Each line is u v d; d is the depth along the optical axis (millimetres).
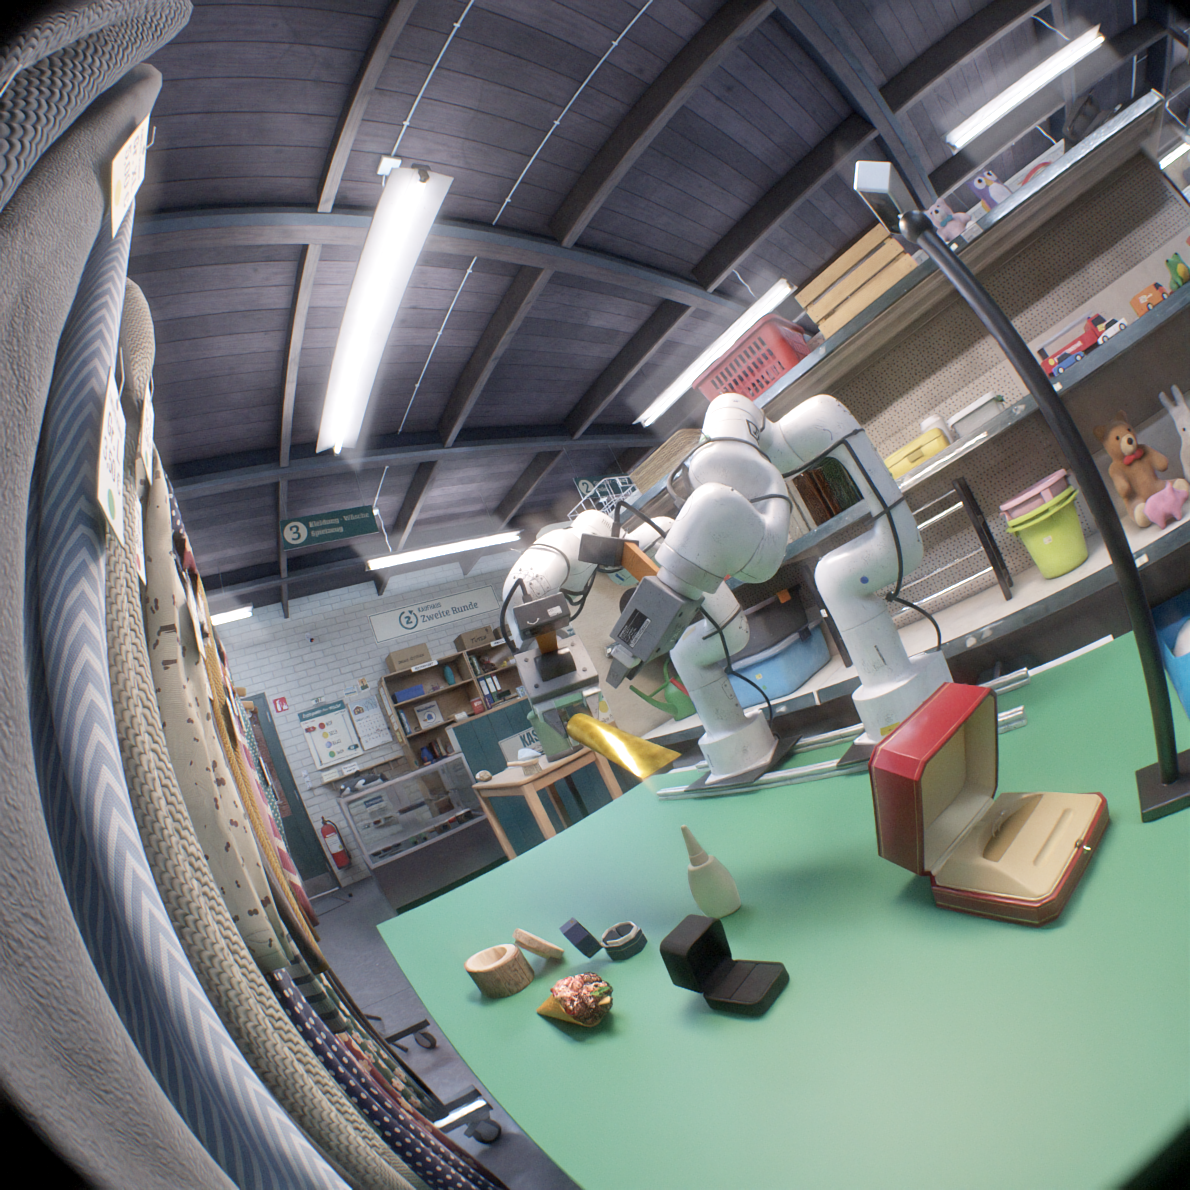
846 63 1179
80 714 72
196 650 319
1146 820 165
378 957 1944
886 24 1023
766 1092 168
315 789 4065
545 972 423
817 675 1613
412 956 542
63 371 84
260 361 1932
